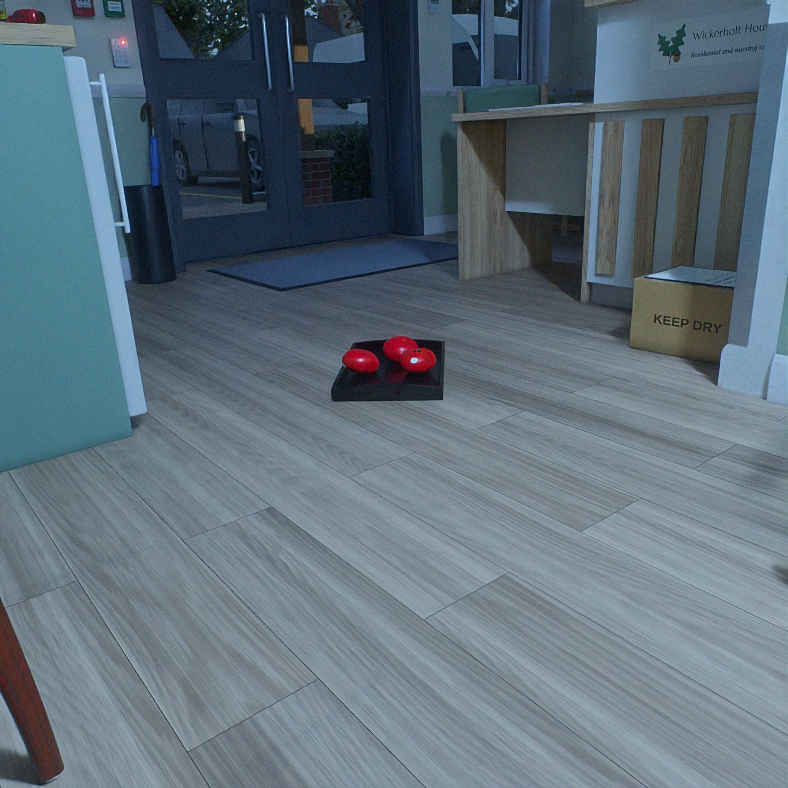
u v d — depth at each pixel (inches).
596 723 32.88
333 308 115.39
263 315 112.83
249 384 80.99
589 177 104.72
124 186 140.47
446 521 50.55
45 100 56.67
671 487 53.87
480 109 162.58
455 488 55.18
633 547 46.44
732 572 43.42
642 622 39.41
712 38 86.24
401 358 79.57
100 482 58.83
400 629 39.71
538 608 40.94
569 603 41.25
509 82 208.36
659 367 80.50
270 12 163.28
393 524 50.47
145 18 137.68
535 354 87.14
